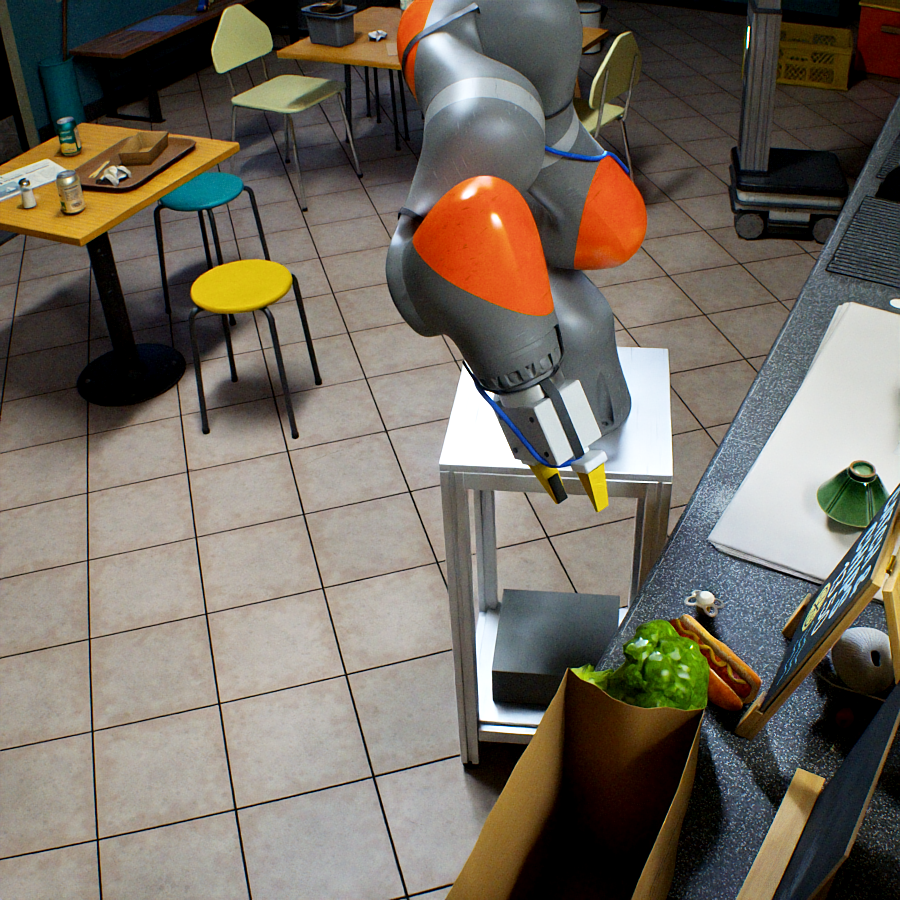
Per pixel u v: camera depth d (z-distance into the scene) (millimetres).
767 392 1791
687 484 2975
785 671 1180
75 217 2847
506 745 2311
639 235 1584
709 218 4295
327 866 2091
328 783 2252
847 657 1259
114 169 3004
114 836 2159
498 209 995
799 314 1989
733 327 3618
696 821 1153
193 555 2843
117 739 2363
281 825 2172
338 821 2176
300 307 3257
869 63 5631
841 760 1202
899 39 5464
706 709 1276
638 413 1828
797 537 1496
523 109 1111
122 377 3518
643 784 988
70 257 4320
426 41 1200
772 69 3765
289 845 2133
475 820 2164
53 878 2076
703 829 1144
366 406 3347
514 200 1018
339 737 2349
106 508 3015
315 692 2454
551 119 1353
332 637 2588
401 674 2486
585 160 1466
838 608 1084
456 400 1884
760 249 4066
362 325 3738
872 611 1384
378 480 3056
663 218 4307
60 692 2478
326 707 2418
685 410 3251
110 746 2347
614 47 3691
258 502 3004
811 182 3969
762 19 3650
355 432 3242
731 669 1262
